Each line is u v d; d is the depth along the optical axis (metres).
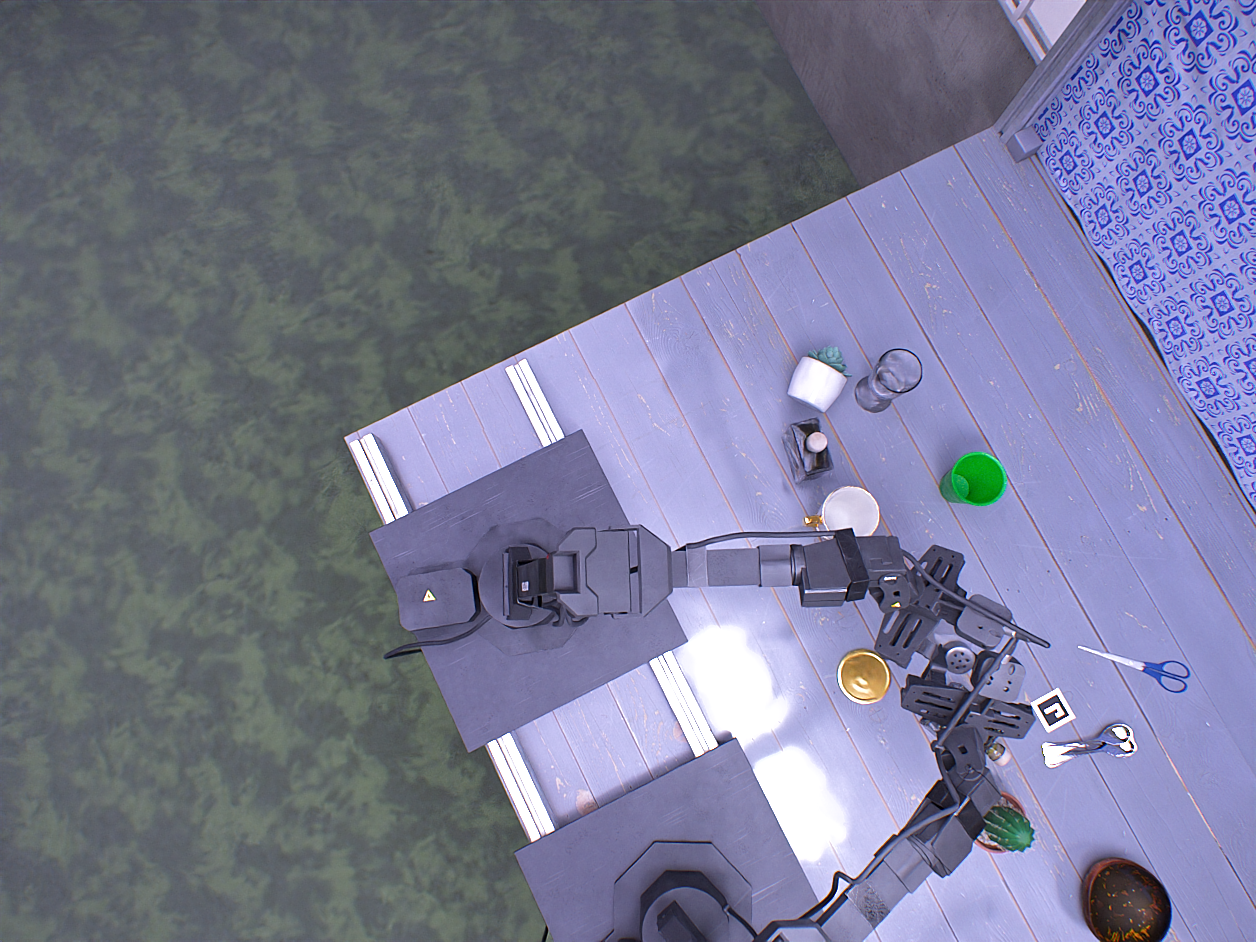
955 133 1.846
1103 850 1.302
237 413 2.287
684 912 1.171
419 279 2.338
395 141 2.398
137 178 2.388
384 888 2.108
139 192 2.381
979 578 1.364
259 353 2.311
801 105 2.404
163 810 2.139
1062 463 1.390
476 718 1.293
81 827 2.134
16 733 2.169
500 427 1.406
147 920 2.101
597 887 1.256
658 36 2.439
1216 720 1.329
